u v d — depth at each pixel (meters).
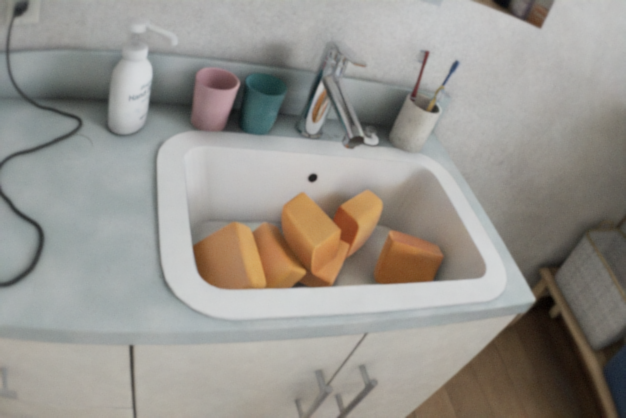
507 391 1.627
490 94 1.008
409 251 0.821
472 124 1.064
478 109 1.033
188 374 0.616
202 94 0.731
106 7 0.655
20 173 0.591
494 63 0.944
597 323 1.447
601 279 1.442
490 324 0.767
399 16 0.813
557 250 1.675
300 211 0.705
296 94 0.870
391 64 0.889
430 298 0.671
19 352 0.488
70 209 0.582
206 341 0.551
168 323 0.521
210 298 0.559
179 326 0.523
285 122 0.877
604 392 1.330
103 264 0.544
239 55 0.795
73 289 0.505
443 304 0.671
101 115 0.733
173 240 0.602
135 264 0.561
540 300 1.976
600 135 1.227
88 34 0.678
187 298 0.548
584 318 1.511
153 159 0.700
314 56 0.835
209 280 0.681
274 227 0.769
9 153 0.607
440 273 0.855
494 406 1.562
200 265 0.695
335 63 0.762
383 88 0.910
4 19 0.584
